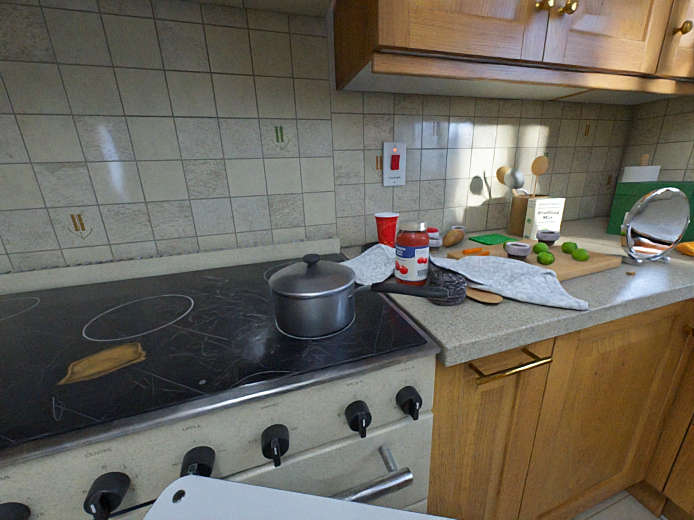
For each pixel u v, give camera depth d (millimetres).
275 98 796
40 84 641
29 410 327
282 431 365
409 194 1009
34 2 605
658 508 919
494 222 1166
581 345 606
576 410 660
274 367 384
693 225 851
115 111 695
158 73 701
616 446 781
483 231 1150
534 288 568
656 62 794
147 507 345
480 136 1038
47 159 679
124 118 704
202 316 533
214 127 769
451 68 634
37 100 646
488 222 1156
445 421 519
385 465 419
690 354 768
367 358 403
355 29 649
